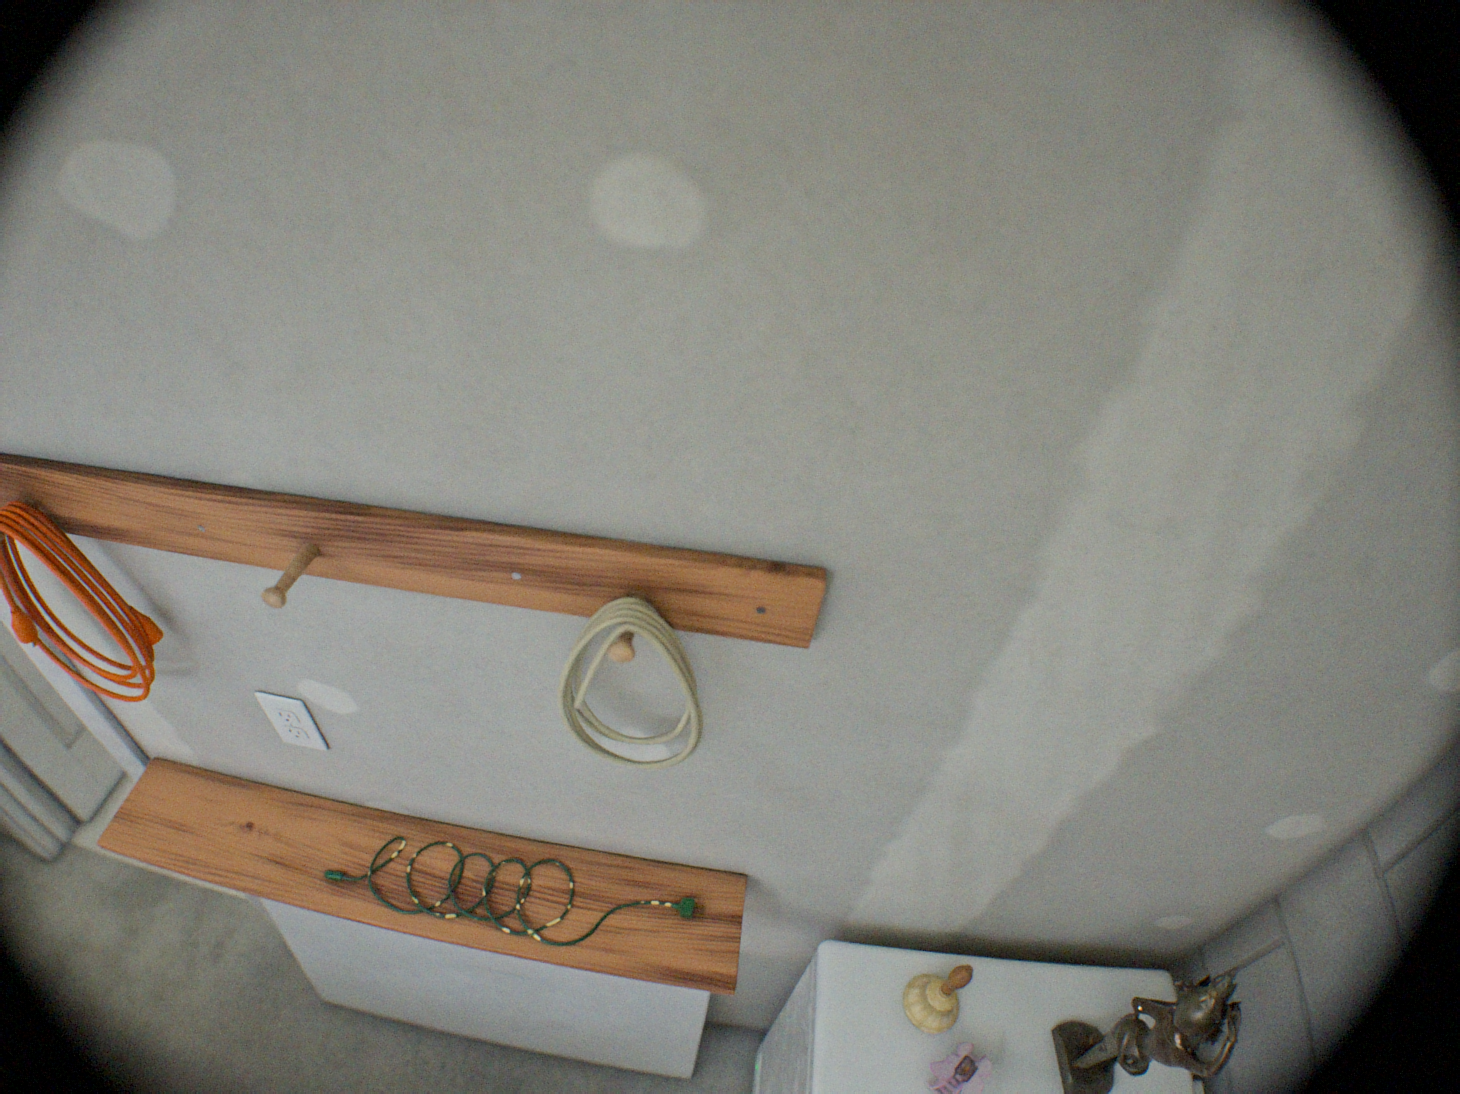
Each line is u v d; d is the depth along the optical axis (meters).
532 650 0.729
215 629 0.790
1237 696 0.640
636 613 0.591
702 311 0.463
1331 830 0.782
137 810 0.993
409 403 0.542
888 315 0.448
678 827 0.946
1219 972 0.982
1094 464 0.498
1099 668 0.637
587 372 0.504
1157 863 0.869
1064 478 0.510
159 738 1.021
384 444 0.573
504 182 0.423
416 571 0.641
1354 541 0.506
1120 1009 0.942
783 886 1.030
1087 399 0.466
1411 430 0.437
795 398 0.496
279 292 0.491
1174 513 0.516
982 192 0.392
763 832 0.924
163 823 0.984
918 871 0.947
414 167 0.422
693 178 0.409
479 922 0.934
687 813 0.916
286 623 0.759
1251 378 0.437
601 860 1.015
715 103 0.380
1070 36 0.332
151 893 1.706
